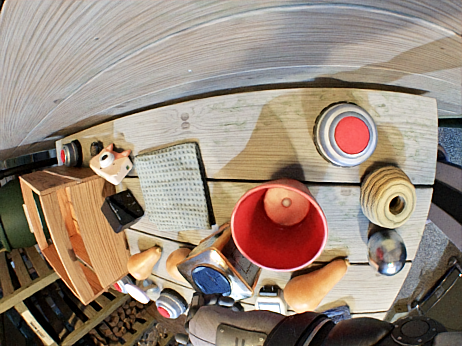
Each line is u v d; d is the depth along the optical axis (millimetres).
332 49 130
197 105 301
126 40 98
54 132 411
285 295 266
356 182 240
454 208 358
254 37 121
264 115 267
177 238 384
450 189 393
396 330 50
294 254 219
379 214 174
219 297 184
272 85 279
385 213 171
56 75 106
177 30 101
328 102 231
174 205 350
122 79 176
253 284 222
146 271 395
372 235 227
